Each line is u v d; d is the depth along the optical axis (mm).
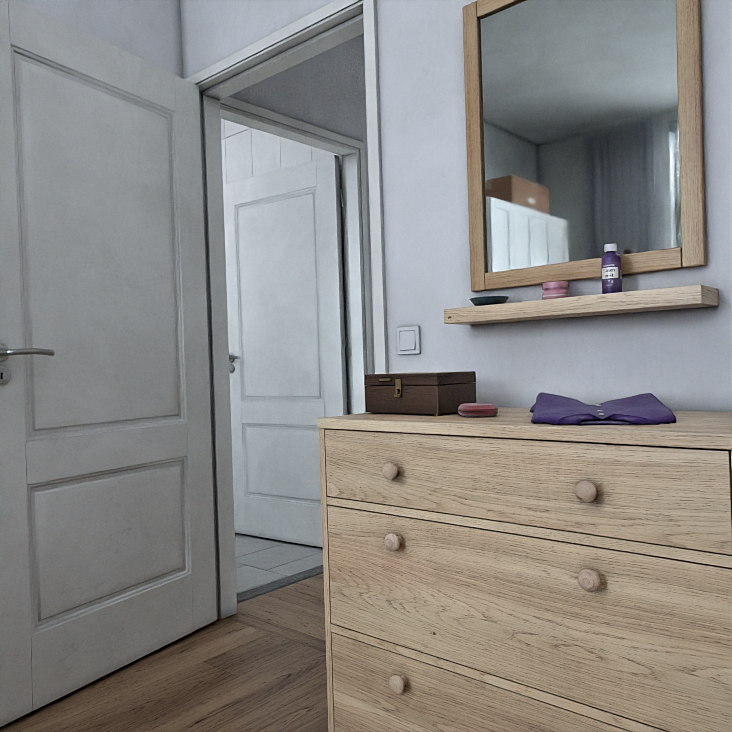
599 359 1626
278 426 3823
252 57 2424
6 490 1929
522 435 1254
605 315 1614
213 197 2710
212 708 1990
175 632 2456
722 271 1448
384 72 2041
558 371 1696
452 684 1378
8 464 1936
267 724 1890
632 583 1134
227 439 2732
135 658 2301
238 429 4000
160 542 2409
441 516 1386
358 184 3478
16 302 1970
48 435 2051
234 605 2740
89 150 2201
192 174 2590
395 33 2010
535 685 1256
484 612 1324
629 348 1579
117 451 2257
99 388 2207
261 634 2525
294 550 3652
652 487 1109
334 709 1601
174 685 2144
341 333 3541
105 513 2214
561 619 1219
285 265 3756
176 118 2529
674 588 1090
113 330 2260
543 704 1246
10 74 1977
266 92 3044
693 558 1071
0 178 1941
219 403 2707
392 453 1467
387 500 1479
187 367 2539
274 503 3839
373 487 1505
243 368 3982
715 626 1053
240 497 4002
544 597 1239
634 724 1138
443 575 1386
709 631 1058
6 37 1971
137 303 2349
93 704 2043
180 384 2520
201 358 2603
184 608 2496
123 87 2323
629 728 1144
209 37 2601
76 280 2145
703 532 1060
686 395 1500
